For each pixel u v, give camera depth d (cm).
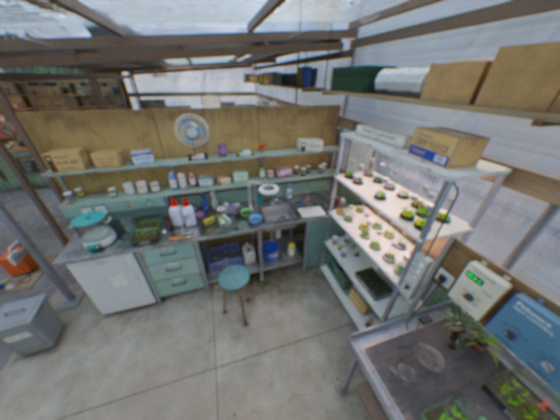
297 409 170.8
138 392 179.0
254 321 232.1
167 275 229.6
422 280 133.8
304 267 292.1
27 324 182.7
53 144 196.7
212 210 259.9
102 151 200.5
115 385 182.8
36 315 191.2
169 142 224.1
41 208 226.7
